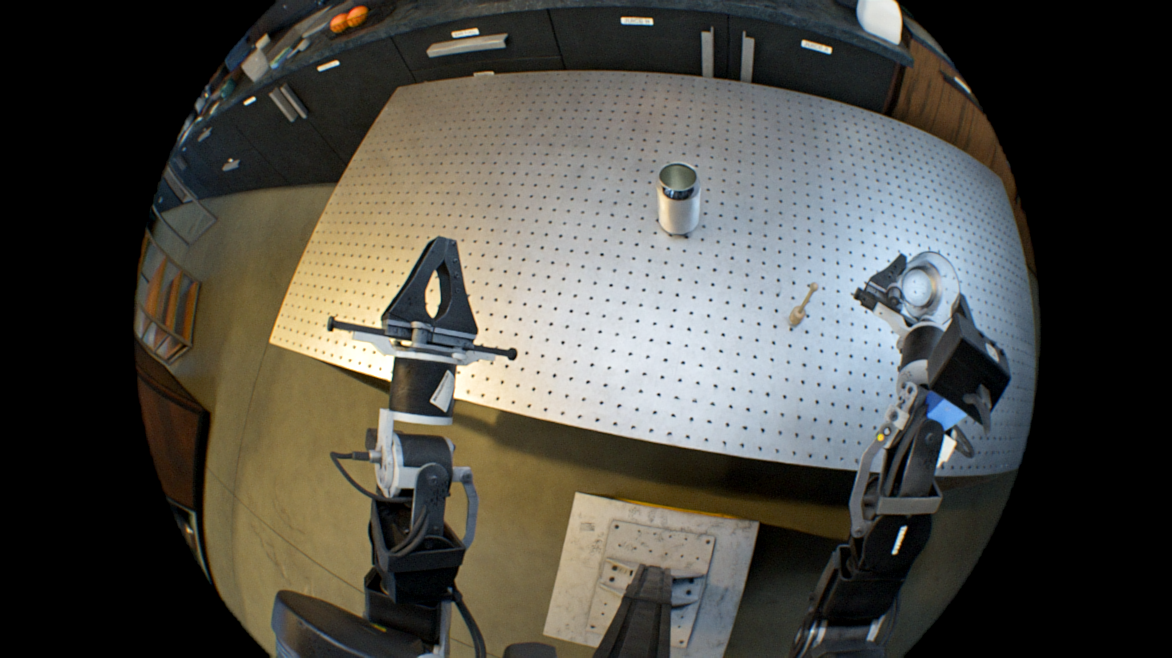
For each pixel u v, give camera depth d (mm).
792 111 771
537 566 1248
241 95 1182
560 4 832
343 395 1571
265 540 1405
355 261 820
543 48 1001
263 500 1474
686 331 654
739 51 860
